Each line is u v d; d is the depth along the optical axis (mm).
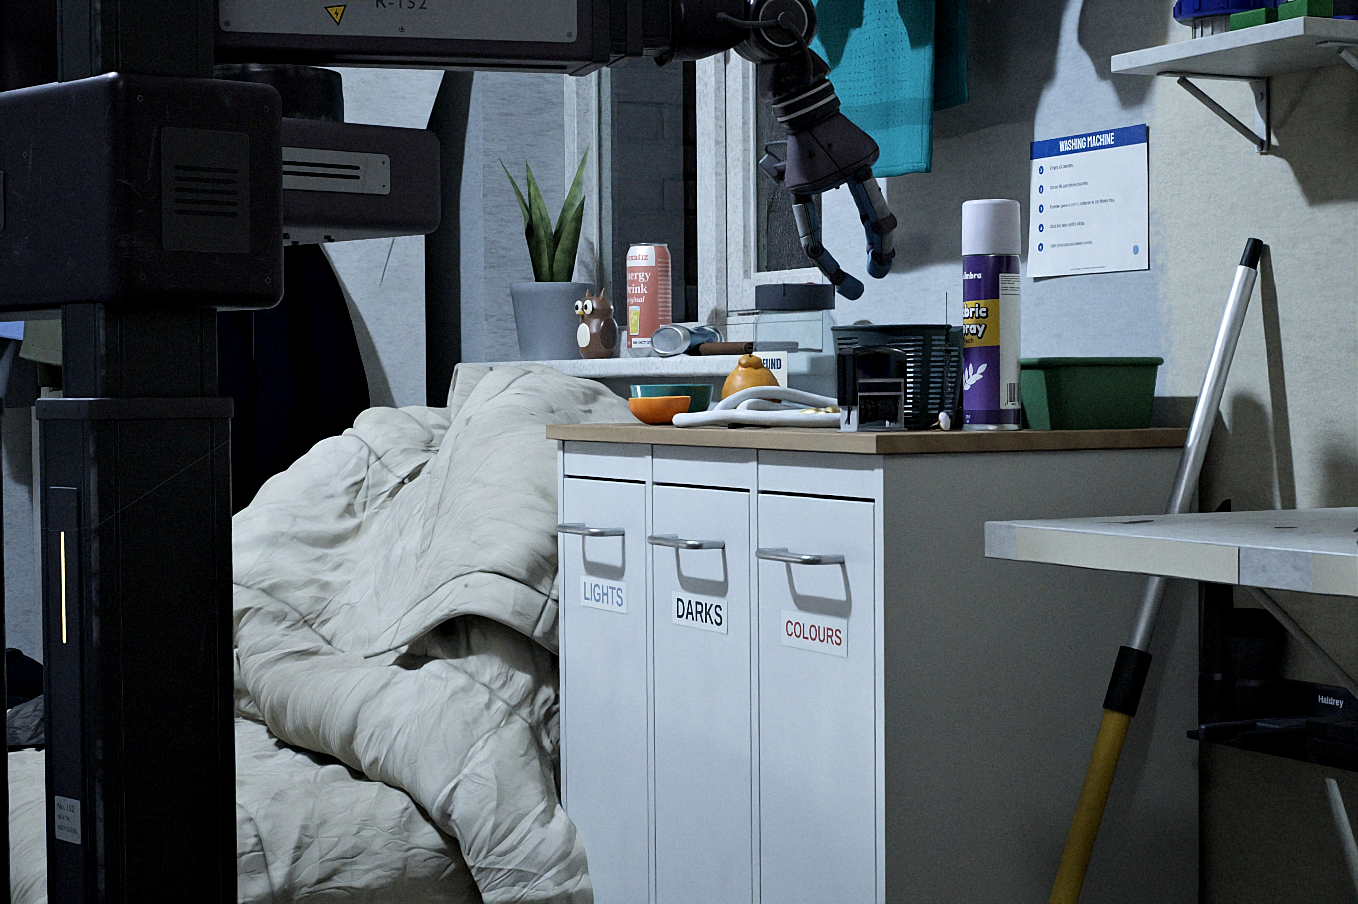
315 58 2072
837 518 2278
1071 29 2568
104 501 1730
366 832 2848
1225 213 2345
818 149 2197
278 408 3808
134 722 1750
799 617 2348
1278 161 2273
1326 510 1963
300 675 3105
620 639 2729
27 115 1796
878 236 2217
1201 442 2259
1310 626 2246
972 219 2292
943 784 2237
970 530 2244
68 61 1761
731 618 2480
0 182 1826
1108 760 2219
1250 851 2331
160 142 1734
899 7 2665
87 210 1738
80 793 1744
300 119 1956
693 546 2480
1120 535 1695
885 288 2926
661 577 2629
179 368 1784
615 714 2746
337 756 3022
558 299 3866
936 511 2227
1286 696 2258
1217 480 2365
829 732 2300
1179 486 2255
